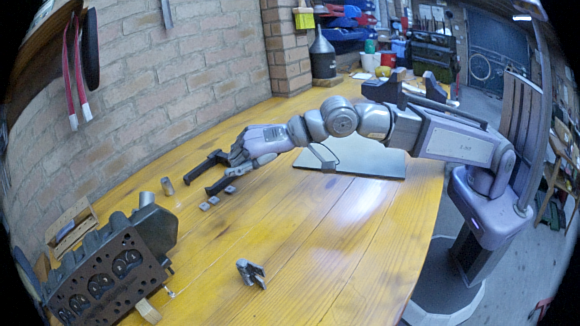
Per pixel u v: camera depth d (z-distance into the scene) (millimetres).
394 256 373
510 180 550
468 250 815
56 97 399
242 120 1008
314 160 657
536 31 164
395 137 454
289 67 1152
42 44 207
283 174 632
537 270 643
